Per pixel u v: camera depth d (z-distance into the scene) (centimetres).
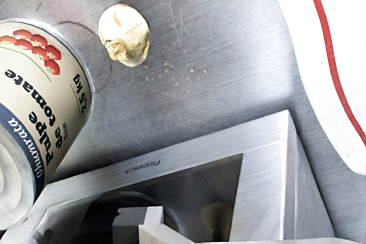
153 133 56.3
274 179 40.9
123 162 56.9
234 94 51.2
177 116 54.3
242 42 47.6
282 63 48.1
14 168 42.1
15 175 42.6
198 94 52.1
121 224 13.3
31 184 42.2
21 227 56.0
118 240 13.3
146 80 52.3
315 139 52.5
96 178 56.9
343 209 57.5
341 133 51.2
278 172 41.4
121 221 13.5
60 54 49.6
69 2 48.7
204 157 49.1
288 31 46.1
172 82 51.8
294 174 44.0
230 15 46.3
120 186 52.7
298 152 48.4
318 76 48.0
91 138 58.6
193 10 46.7
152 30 48.7
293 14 44.8
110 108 55.4
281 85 49.5
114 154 59.4
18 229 55.9
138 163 54.9
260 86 50.1
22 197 44.1
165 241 11.8
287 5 44.2
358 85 47.8
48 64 47.5
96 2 48.1
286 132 45.8
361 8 43.4
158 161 53.1
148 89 52.9
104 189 53.8
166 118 54.7
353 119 50.1
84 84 52.1
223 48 48.4
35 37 48.7
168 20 47.8
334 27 44.9
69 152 60.6
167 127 55.4
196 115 53.7
